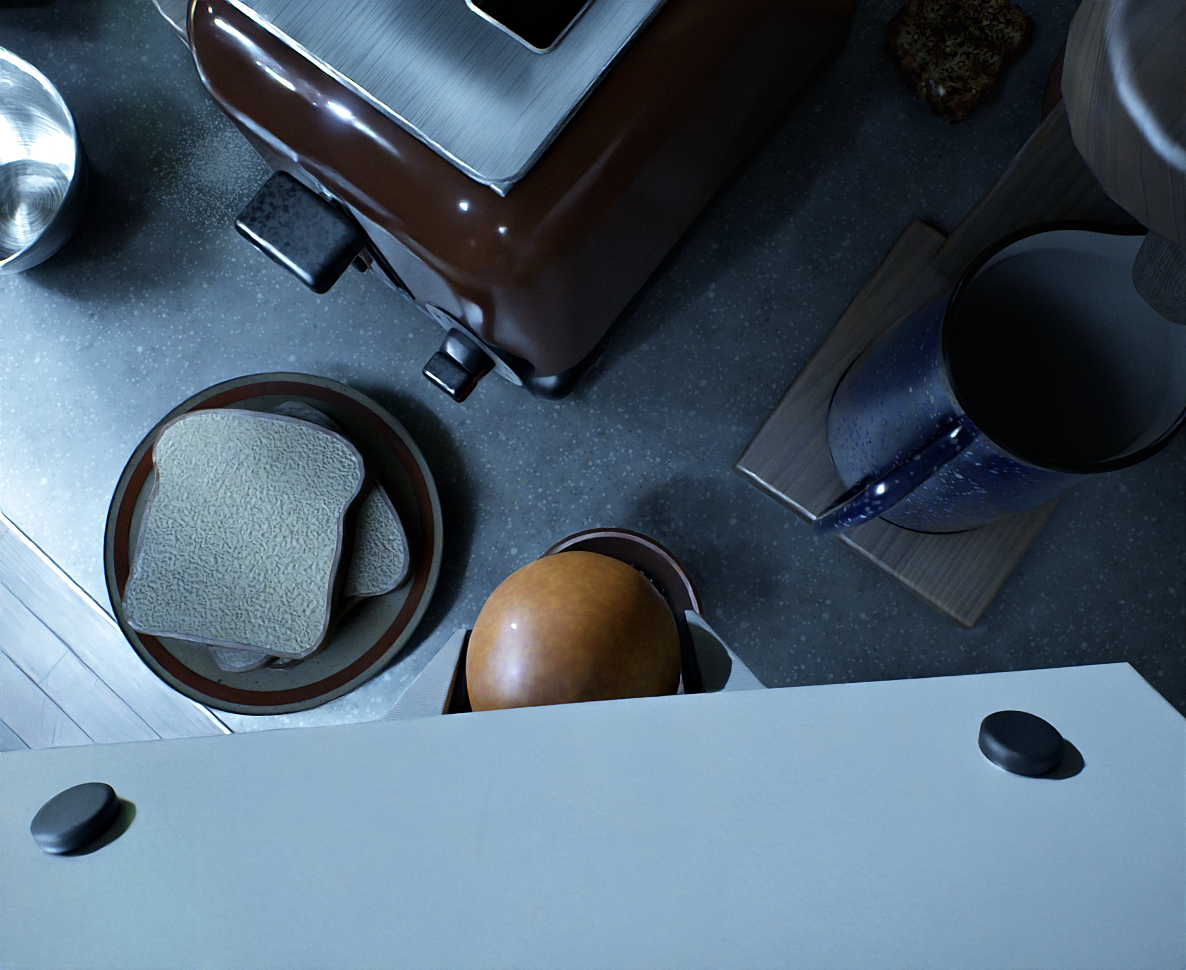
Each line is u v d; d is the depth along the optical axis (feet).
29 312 1.466
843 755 0.212
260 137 0.918
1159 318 0.920
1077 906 0.168
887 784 0.202
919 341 0.964
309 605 1.227
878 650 1.313
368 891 0.186
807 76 1.247
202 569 1.237
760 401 1.370
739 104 1.043
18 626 4.526
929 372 0.932
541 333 1.033
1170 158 0.359
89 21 1.524
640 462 1.370
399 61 0.813
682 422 1.374
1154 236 0.629
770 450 1.307
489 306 0.930
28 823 0.214
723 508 1.353
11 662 4.505
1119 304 0.986
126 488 1.349
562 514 1.368
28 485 1.429
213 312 1.445
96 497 1.419
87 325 1.457
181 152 1.484
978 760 0.207
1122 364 1.020
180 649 1.320
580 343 1.145
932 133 1.406
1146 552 1.306
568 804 0.204
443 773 0.218
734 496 1.354
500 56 0.807
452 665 0.396
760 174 1.415
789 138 1.420
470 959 0.168
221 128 1.485
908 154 1.404
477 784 0.213
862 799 0.198
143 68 1.508
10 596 4.548
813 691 0.236
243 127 0.930
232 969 0.170
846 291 1.383
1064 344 1.138
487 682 0.344
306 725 1.353
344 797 0.213
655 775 0.211
